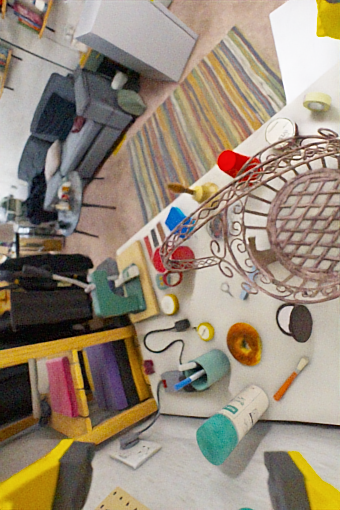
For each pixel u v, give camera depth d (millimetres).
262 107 1347
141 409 731
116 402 765
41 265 1555
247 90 1432
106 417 880
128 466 488
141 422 732
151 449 517
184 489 375
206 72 1708
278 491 73
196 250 688
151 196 2068
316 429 412
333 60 553
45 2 1773
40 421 845
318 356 417
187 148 1796
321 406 400
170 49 1737
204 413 598
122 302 767
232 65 1531
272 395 472
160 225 810
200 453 457
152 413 795
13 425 916
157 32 1608
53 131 2592
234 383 546
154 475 432
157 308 770
